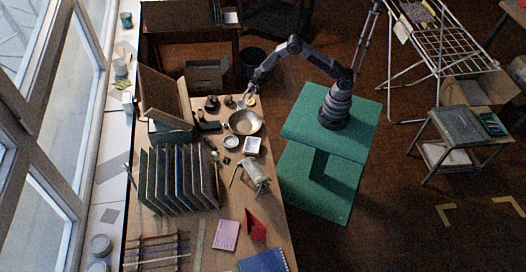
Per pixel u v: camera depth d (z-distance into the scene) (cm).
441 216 263.3
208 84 330.2
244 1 435.6
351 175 280.8
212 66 342.7
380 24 415.7
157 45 288.0
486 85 321.1
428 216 262.9
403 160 293.9
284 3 400.8
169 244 168.3
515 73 321.0
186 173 170.9
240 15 369.6
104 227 172.5
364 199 269.3
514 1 307.4
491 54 386.7
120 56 250.7
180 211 177.7
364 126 222.4
